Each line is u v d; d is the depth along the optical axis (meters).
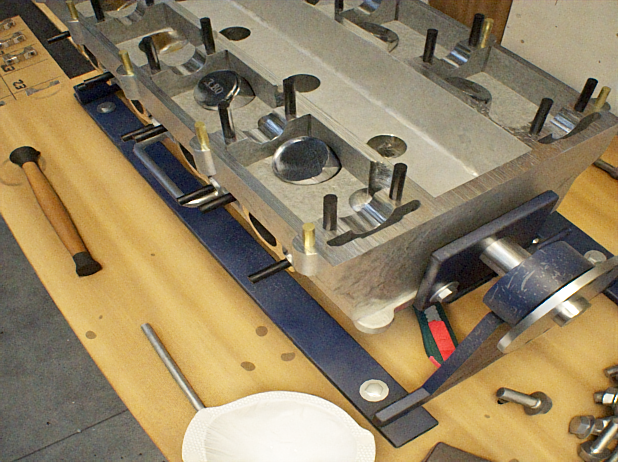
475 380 0.549
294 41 0.518
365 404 0.526
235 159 0.371
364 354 0.557
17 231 0.663
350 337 0.568
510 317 0.370
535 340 0.573
